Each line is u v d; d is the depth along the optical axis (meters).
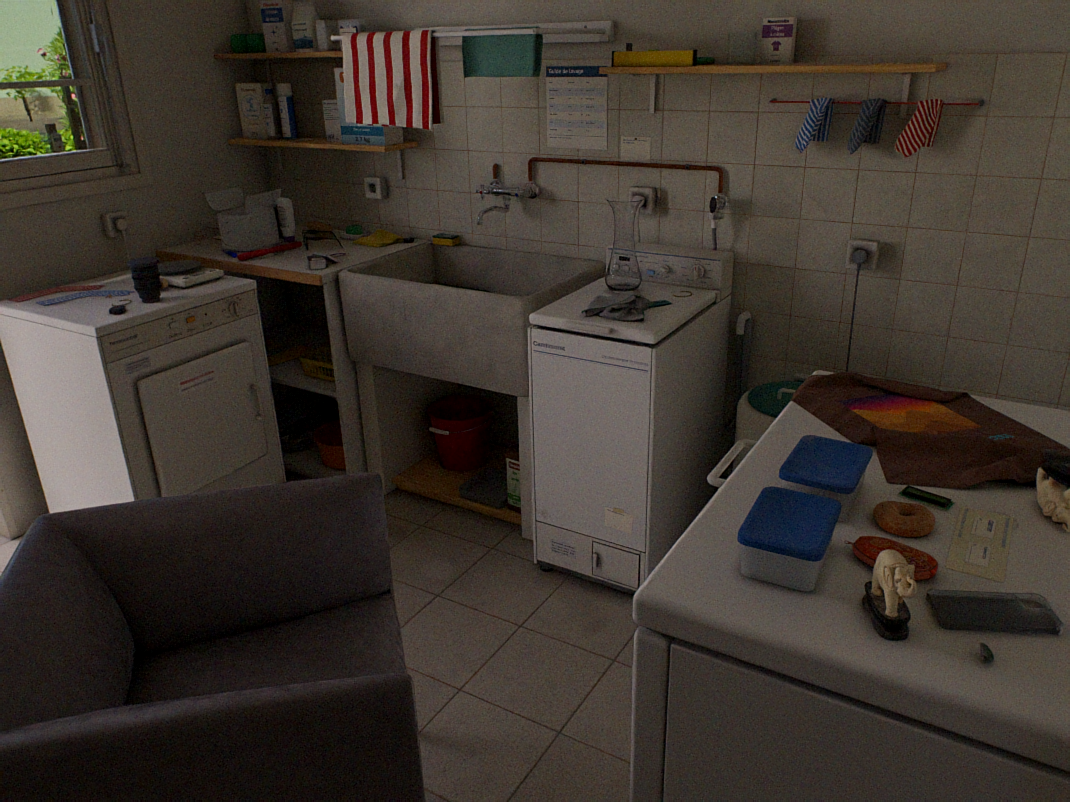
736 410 2.745
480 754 2.018
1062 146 2.138
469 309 2.611
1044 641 1.055
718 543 1.277
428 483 3.168
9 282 2.798
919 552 1.201
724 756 1.179
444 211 3.215
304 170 3.516
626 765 1.978
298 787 1.223
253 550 1.684
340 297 2.925
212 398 2.761
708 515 1.353
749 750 1.152
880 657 1.034
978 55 2.164
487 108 2.963
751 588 1.170
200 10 3.214
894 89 2.289
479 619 2.494
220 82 3.346
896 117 2.310
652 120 2.669
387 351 2.863
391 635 1.759
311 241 3.322
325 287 2.864
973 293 2.362
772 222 2.584
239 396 2.856
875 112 2.272
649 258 2.678
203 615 1.663
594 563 2.568
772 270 2.636
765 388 2.533
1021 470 1.430
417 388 3.247
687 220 2.723
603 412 2.373
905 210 2.379
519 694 2.202
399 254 3.097
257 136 3.409
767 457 1.536
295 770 1.211
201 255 3.136
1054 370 2.323
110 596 1.611
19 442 2.924
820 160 2.450
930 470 1.471
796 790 1.134
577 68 2.736
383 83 2.586
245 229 3.130
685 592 1.165
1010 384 2.394
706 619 1.118
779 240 2.592
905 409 1.713
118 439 2.542
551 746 2.036
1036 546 1.250
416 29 2.976
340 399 3.022
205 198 3.385
